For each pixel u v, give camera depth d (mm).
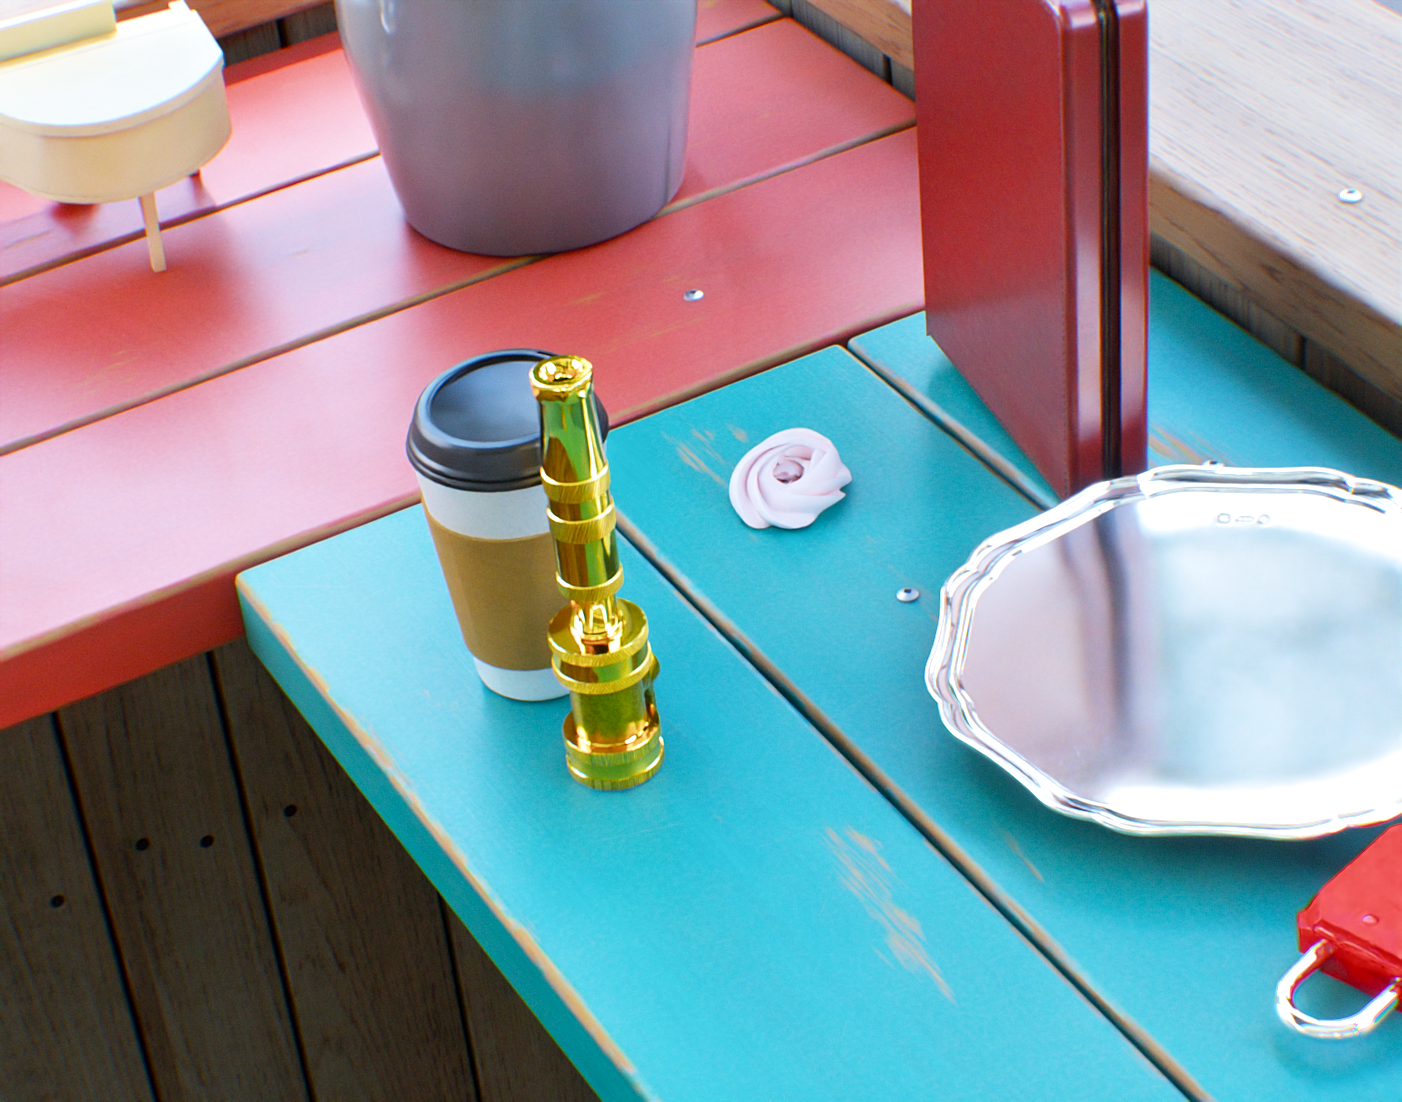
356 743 1105
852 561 1152
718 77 1472
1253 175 1248
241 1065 1841
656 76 1321
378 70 1313
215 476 1240
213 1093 1841
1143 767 1017
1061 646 1073
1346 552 1099
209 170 1449
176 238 1400
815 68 1470
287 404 1278
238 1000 1819
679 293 1318
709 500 1193
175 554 1199
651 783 1062
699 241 1351
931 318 1246
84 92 1339
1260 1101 915
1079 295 1107
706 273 1329
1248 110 1292
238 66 1534
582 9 1283
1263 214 1223
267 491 1228
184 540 1206
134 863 1740
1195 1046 936
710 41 1508
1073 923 985
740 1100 938
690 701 1096
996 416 1206
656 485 1205
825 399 1241
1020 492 1179
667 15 1314
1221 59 1330
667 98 1336
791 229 1351
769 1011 967
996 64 1108
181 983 1793
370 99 1333
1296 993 950
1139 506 1131
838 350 1269
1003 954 977
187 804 1740
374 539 1194
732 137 1423
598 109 1309
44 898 1720
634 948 996
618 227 1353
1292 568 1095
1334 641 1060
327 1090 1880
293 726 1749
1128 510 1130
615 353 1284
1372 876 957
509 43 1283
